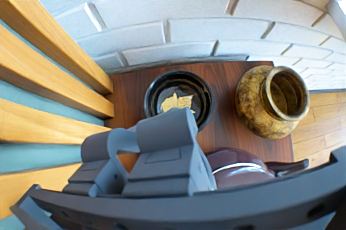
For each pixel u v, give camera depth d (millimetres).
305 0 172
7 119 78
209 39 322
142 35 274
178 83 322
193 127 56
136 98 340
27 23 94
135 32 261
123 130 68
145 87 343
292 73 218
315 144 862
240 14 230
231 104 336
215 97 338
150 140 51
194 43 324
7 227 61
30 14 90
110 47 292
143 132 52
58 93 152
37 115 115
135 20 230
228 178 171
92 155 61
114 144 61
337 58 361
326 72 513
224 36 301
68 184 52
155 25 251
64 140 154
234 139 325
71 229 59
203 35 295
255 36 300
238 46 340
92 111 254
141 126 54
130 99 340
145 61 375
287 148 319
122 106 338
